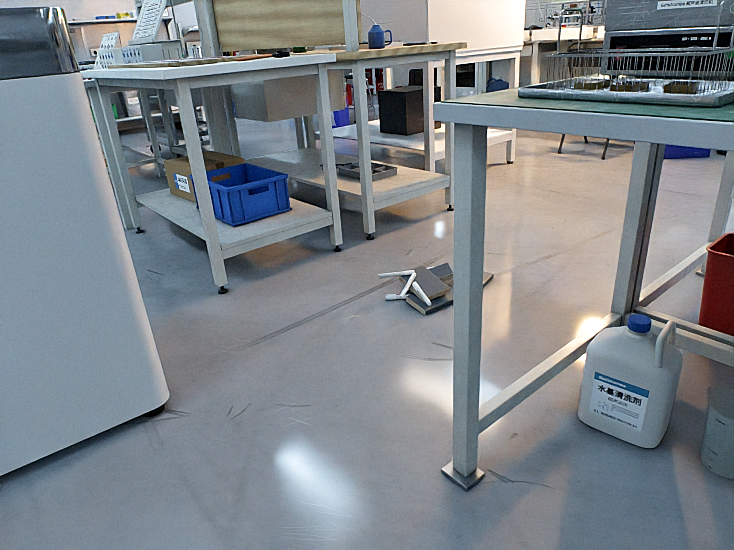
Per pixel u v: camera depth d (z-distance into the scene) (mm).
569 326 1674
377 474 1162
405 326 1743
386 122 3816
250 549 1007
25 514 1117
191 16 6947
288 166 3195
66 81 1043
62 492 1169
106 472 1218
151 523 1077
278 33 2564
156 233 2810
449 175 2742
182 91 1741
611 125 612
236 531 1047
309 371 1542
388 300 1922
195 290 2112
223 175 2586
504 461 1171
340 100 3243
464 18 2976
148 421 1379
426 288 1867
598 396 1202
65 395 1225
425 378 1474
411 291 1956
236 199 2165
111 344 1257
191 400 1451
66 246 1132
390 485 1130
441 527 1025
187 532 1052
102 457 1265
